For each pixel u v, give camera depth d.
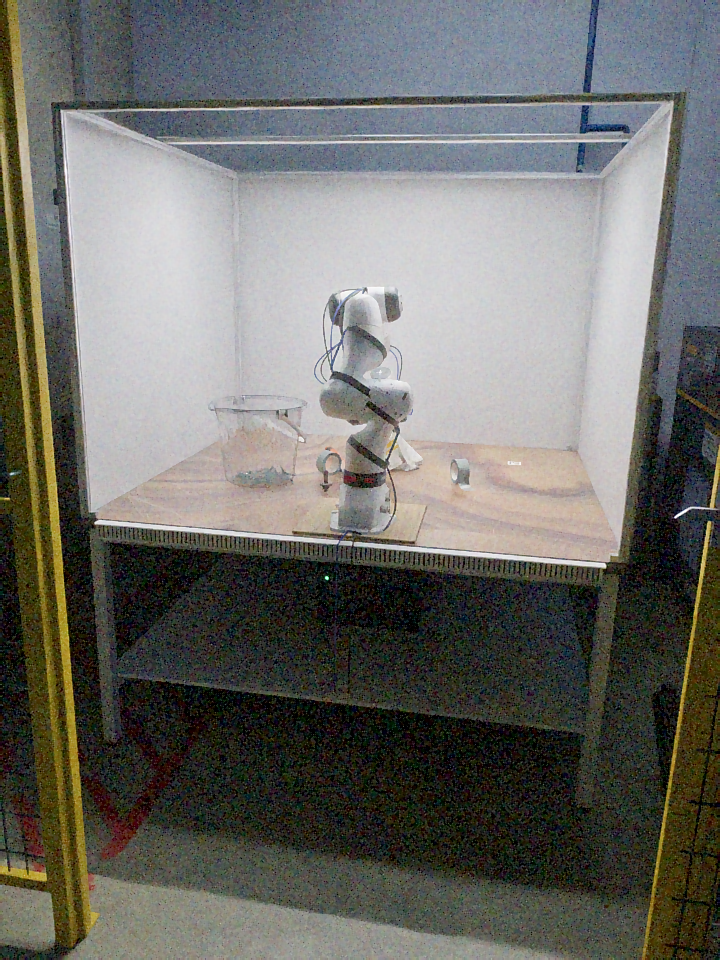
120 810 2.038
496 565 1.896
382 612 2.590
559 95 1.637
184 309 2.692
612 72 3.458
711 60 3.377
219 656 2.392
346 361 2.045
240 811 2.046
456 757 2.299
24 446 1.332
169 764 2.233
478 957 1.623
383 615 2.592
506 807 2.087
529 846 1.945
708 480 2.892
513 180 2.892
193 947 1.630
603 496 2.307
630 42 3.416
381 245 3.040
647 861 1.904
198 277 2.796
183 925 1.684
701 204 3.526
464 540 2.002
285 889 1.790
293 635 2.544
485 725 2.468
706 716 1.262
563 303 2.969
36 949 1.616
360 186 2.999
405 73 3.616
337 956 1.617
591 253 2.905
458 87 3.589
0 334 1.287
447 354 3.100
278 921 1.701
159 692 2.614
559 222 2.899
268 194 3.072
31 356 1.322
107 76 3.610
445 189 2.944
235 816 2.026
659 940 1.352
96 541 2.135
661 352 3.718
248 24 3.688
